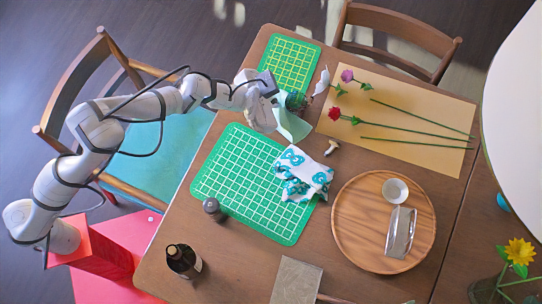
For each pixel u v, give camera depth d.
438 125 1.659
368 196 1.548
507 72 0.649
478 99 2.519
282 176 1.573
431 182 1.596
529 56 0.588
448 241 1.539
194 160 1.615
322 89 1.629
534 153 0.588
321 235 1.539
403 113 1.672
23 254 2.254
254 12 2.677
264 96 1.447
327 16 2.672
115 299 2.182
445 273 1.504
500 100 0.658
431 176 1.603
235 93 1.429
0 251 2.258
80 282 2.204
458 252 1.525
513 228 1.550
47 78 2.541
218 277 1.496
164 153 1.932
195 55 2.590
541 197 0.605
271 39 1.758
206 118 1.975
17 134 2.441
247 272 1.501
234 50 2.601
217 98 1.385
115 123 1.103
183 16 2.666
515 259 1.115
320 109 1.676
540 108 0.560
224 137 1.638
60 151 1.651
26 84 2.529
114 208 2.325
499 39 2.633
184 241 1.530
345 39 2.627
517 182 0.640
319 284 1.471
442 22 2.665
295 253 1.521
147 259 1.512
